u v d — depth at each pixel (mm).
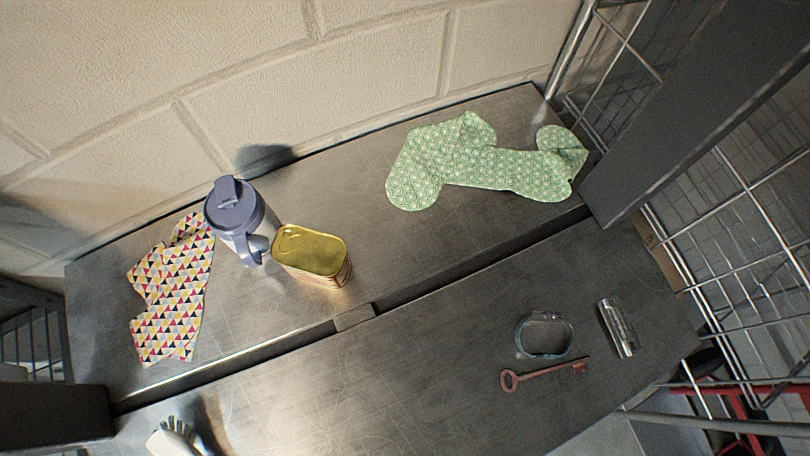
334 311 524
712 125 315
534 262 552
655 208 1357
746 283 1023
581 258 555
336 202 591
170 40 344
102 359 484
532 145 637
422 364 495
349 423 463
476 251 560
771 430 388
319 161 622
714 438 1092
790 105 710
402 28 479
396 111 644
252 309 523
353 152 628
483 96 710
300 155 638
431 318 521
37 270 537
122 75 347
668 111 364
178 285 531
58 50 282
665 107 366
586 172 617
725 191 1009
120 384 471
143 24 312
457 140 625
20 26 242
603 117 1056
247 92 464
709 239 1135
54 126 348
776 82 239
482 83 669
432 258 555
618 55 477
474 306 527
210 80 418
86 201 474
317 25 419
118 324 507
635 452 1097
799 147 676
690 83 321
